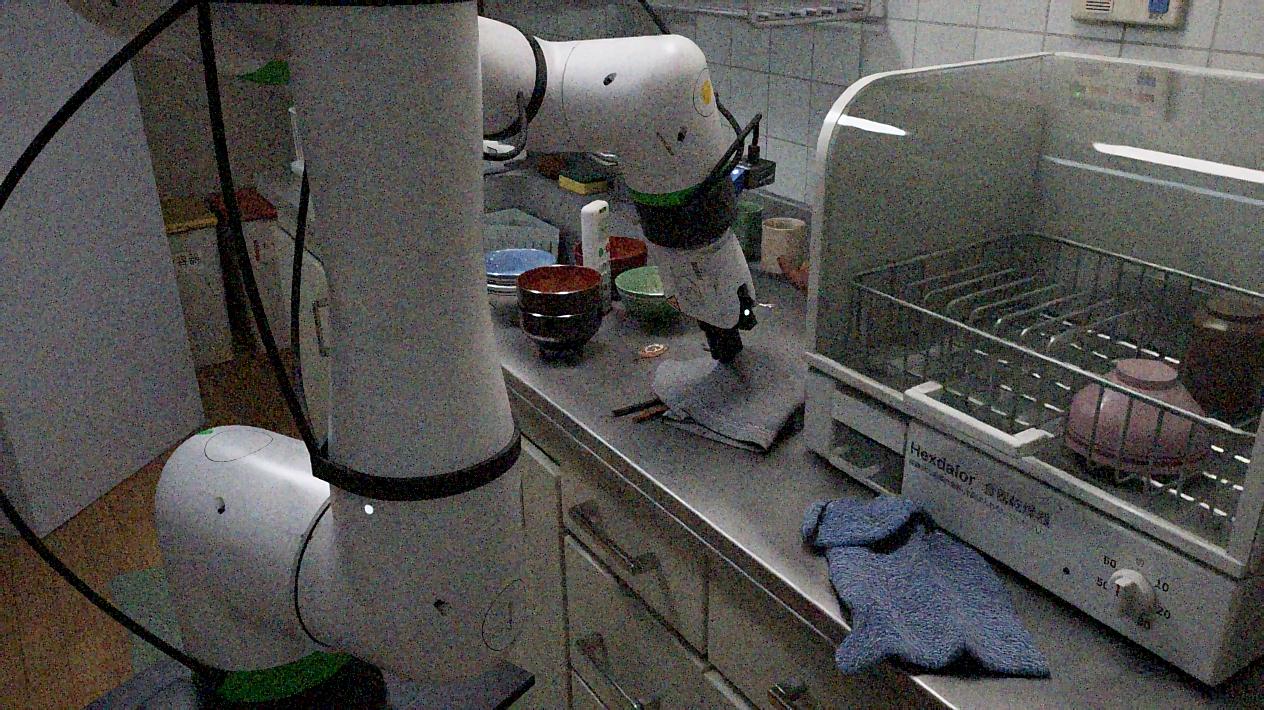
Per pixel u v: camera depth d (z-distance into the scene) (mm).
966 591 835
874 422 957
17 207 2266
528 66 903
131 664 1998
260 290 3336
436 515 613
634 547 1135
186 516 726
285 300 2366
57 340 2408
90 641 2075
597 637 1265
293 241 2202
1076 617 813
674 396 1151
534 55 912
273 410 3030
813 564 885
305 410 710
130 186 2589
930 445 901
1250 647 731
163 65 3285
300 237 773
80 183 2432
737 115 1718
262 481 718
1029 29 1213
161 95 3311
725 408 1122
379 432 597
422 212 556
